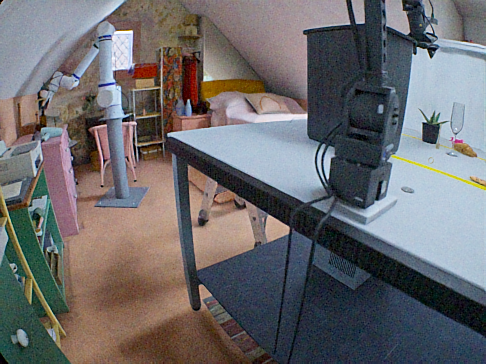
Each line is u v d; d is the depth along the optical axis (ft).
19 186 3.137
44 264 3.218
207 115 11.551
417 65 4.267
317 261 4.348
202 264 5.507
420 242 1.146
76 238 5.835
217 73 13.069
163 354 3.293
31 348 1.080
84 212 7.132
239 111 11.394
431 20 2.284
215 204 8.188
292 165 2.198
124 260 5.342
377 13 1.159
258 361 3.328
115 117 7.135
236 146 2.708
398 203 1.566
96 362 2.842
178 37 12.181
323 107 2.812
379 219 1.376
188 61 12.231
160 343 3.486
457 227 1.254
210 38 12.166
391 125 1.355
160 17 11.245
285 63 11.746
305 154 2.522
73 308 3.742
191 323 3.975
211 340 3.677
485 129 3.440
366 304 3.474
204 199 6.812
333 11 7.079
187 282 4.066
